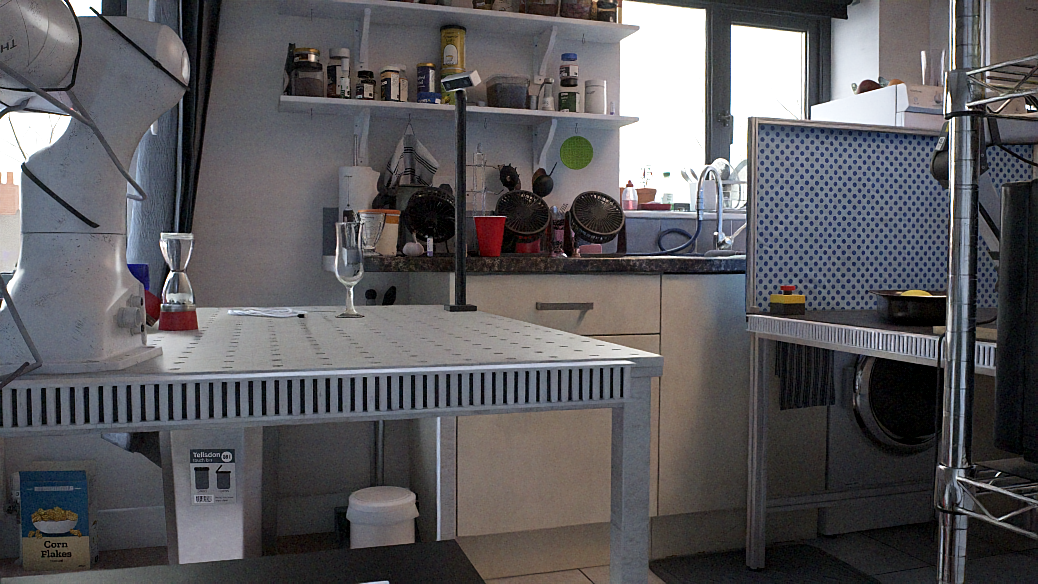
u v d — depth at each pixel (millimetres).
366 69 2721
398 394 863
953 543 737
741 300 2515
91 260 896
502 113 2679
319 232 2708
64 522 2356
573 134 2967
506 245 2758
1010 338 727
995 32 3144
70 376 795
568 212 2454
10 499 2455
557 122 2852
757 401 2346
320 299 2717
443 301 2307
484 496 2288
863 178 2483
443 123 2820
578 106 2857
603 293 2374
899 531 2746
